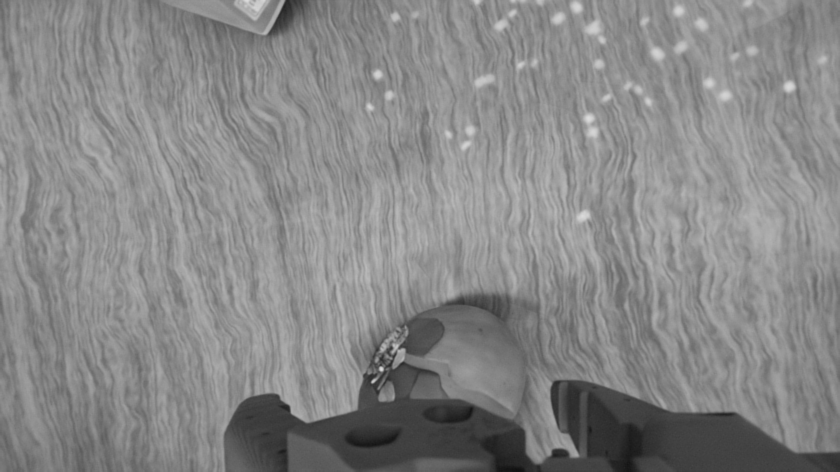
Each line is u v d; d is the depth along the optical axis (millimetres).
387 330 179
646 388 165
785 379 158
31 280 204
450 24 177
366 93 182
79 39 202
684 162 164
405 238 179
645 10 166
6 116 207
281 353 186
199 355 191
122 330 197
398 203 179
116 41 199
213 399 190
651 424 68
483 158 175
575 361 169
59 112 203
